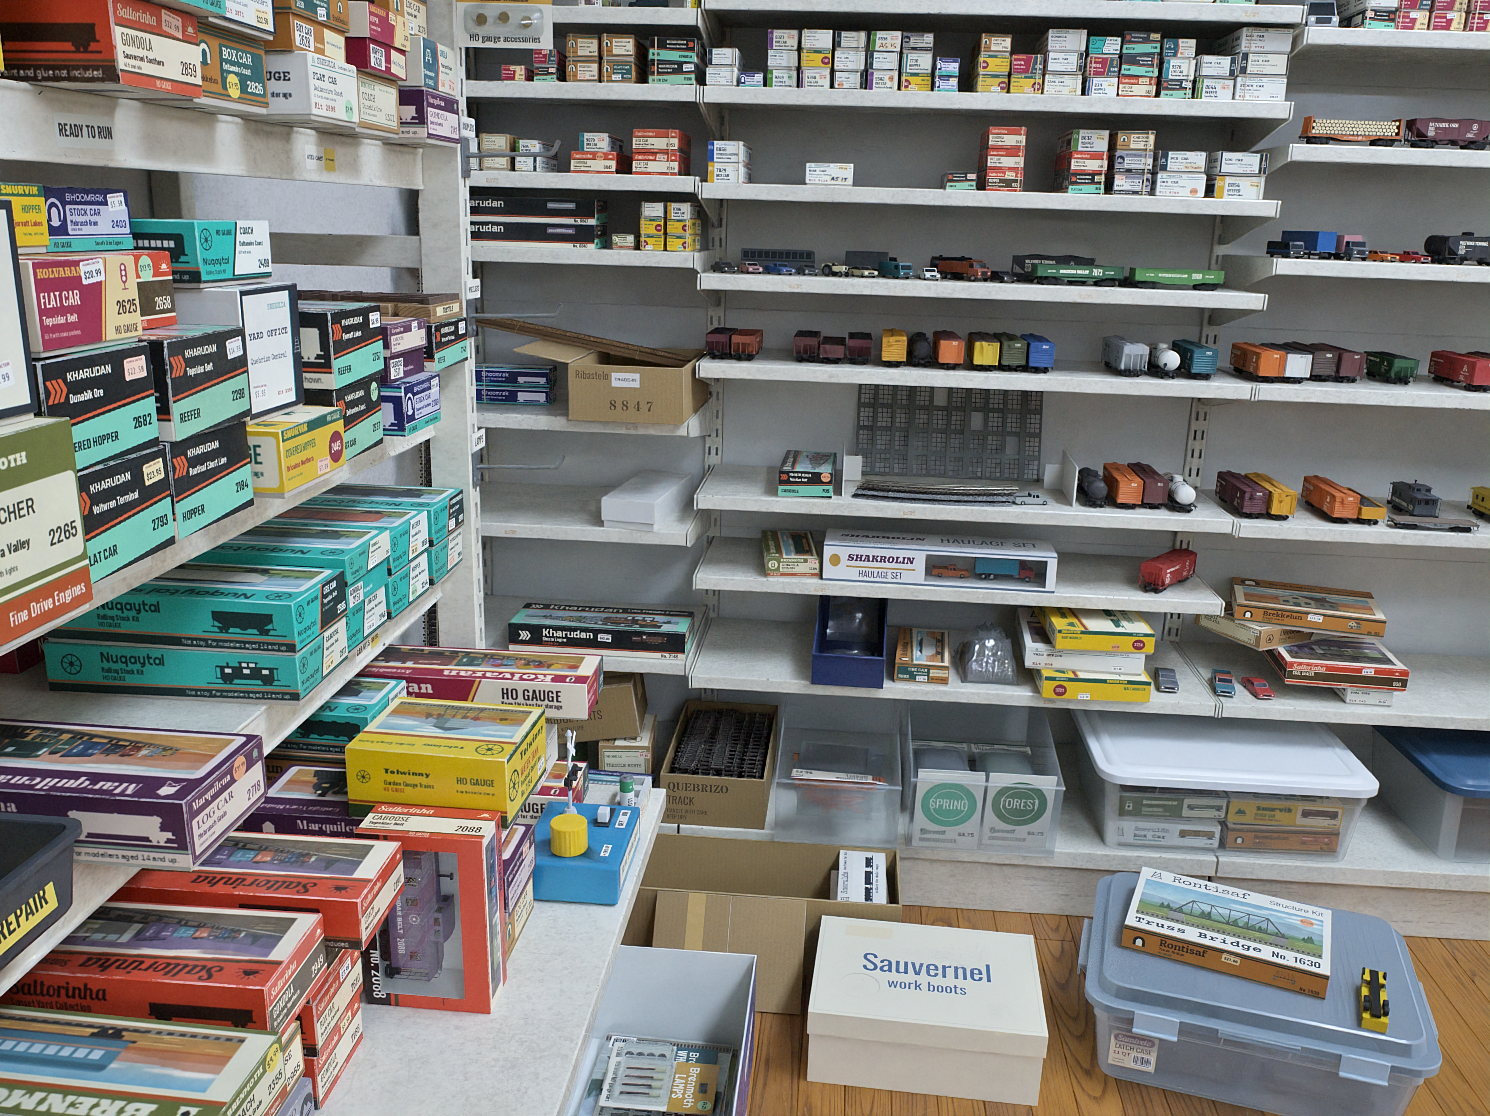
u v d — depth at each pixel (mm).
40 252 599
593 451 2110
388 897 813
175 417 640
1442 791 2044
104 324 583
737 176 1728
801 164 1952
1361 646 1910
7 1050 619
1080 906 1862
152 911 735
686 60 1692
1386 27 1609
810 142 1942
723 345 1834
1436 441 1996
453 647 1233
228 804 675
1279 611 1872
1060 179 1777
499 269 2035
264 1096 626
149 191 1147
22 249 586
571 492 2060
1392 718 1819
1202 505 1882
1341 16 1686
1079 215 1941
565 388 2083
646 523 1818
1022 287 1725
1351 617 1840
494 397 1879
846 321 2016
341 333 849
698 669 1909
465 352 1146
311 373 842
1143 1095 1481
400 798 927
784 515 2116
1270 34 1628
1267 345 1863
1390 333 1956
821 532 2119
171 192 1142
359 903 762
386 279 1746
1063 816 1921
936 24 1797
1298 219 1917
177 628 845
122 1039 631
